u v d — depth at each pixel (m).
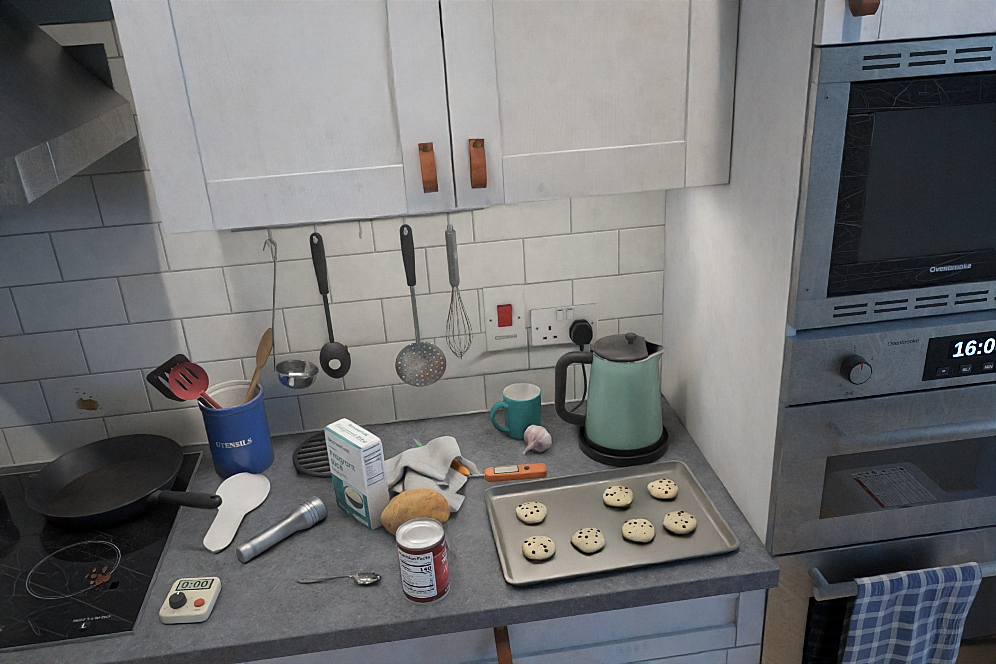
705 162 1.310
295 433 1.763
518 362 1.770
